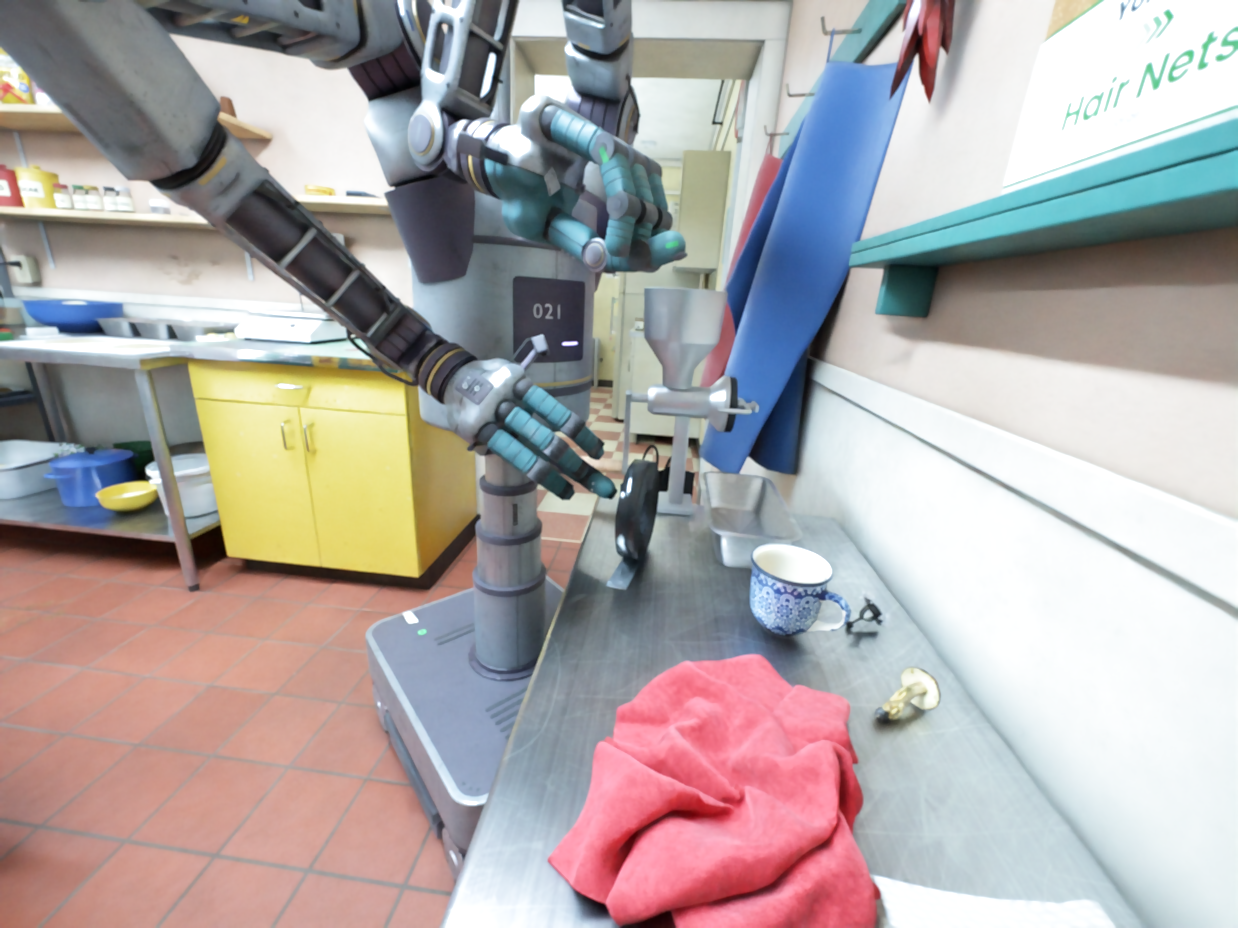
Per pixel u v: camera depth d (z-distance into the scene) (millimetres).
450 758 937
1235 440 279
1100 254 377
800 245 960
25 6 326
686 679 432
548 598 1450
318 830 1065
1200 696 285
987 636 465
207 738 1262
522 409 686
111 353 1568
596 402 5628
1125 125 285
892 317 720
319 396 1662
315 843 1040
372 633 1261
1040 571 409
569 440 4074
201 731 1280
